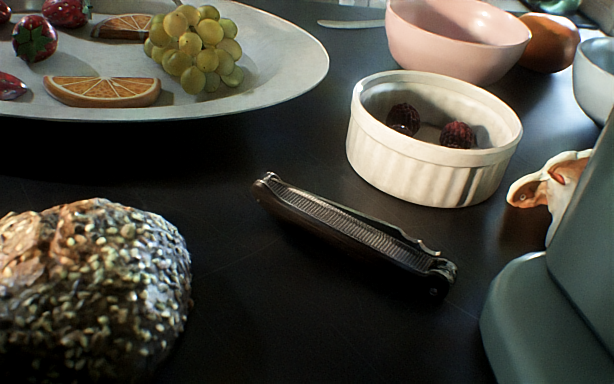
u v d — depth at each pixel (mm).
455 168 389
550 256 305
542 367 263
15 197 352
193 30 463
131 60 492
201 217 363
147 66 488
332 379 285
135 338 254
